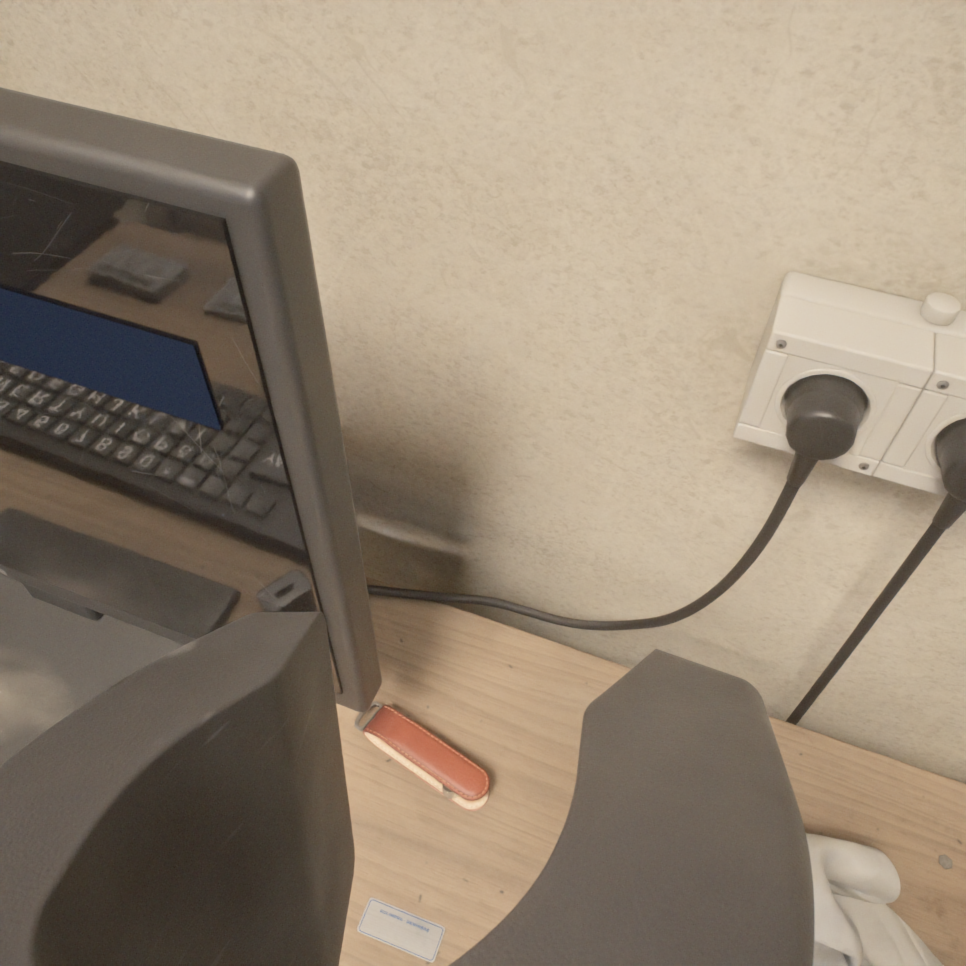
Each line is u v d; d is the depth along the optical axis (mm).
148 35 440
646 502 568
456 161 428
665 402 496
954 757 657
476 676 590
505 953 68
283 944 123
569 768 549
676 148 382
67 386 313
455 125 413
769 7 327
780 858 79
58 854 78
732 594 608
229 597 403
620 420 520
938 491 404
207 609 425
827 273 399
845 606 572
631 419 516
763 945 69
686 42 347
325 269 517
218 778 103
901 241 375
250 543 353
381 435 621
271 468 303
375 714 557
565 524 619
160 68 452
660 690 110
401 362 554
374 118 427
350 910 489
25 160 235
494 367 526
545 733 564
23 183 239
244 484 319
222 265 234
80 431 335
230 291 241
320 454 298
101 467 352
